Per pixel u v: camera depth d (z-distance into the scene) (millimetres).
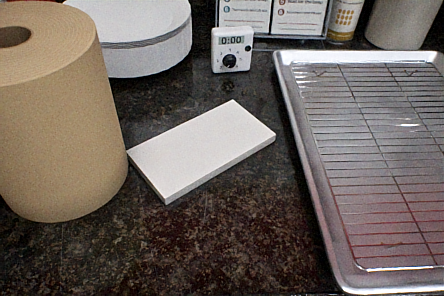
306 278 393
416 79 663
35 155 345
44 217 418
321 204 457
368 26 744
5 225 423
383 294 361
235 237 424
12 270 386
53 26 352
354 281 391
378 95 624
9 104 299
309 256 411
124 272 389
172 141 509
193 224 434
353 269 401
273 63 683
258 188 475
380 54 685
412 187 485
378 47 740
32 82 295
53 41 333
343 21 714
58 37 338
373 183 487
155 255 404
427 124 551
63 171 373
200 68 662
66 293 371
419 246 424
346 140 543
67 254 401
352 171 501
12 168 354
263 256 409
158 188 451
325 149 528
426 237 433
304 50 673
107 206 447
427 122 580
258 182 482
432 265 390
